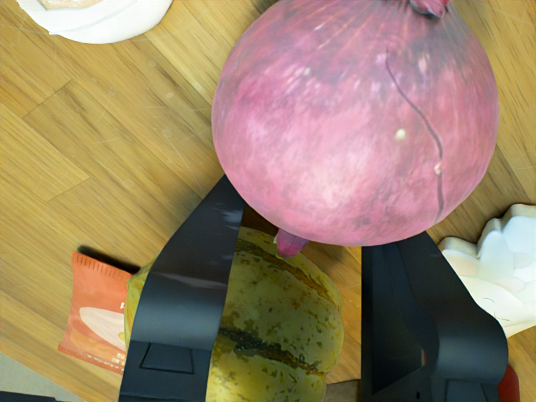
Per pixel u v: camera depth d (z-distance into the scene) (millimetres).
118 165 236
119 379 429
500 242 206
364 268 182
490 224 208
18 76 209
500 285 225
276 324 191
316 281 215
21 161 249
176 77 193
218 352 186
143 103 206
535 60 159
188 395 120
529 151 184
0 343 430
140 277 215
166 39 182
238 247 206
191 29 177
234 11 169
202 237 145
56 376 458
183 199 243
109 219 267
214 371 185
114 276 294
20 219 286
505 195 201
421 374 139
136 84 200
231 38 177
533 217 196
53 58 199
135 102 206
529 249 205
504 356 135
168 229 263
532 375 291
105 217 267
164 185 239
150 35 182
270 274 199
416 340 143
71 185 254
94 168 241
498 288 227
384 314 174
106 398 471
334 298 219
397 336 173
